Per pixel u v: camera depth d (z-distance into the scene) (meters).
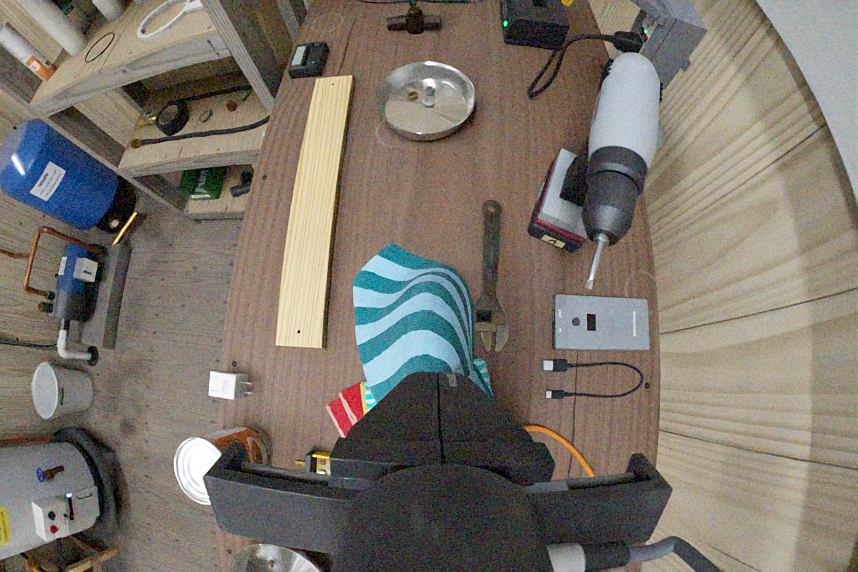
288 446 0.413
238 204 1.337
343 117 0.488
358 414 0.409
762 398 0.228
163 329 1.387
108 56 0.513
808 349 0.181
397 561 0.055
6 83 0.429
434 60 0.530
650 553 0.072
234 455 0.100
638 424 0.396
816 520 0.131
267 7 0.750
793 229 0.200
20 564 0.762
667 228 0.408
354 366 0.431
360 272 0.435
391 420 0.131
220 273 1.427
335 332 0.441
